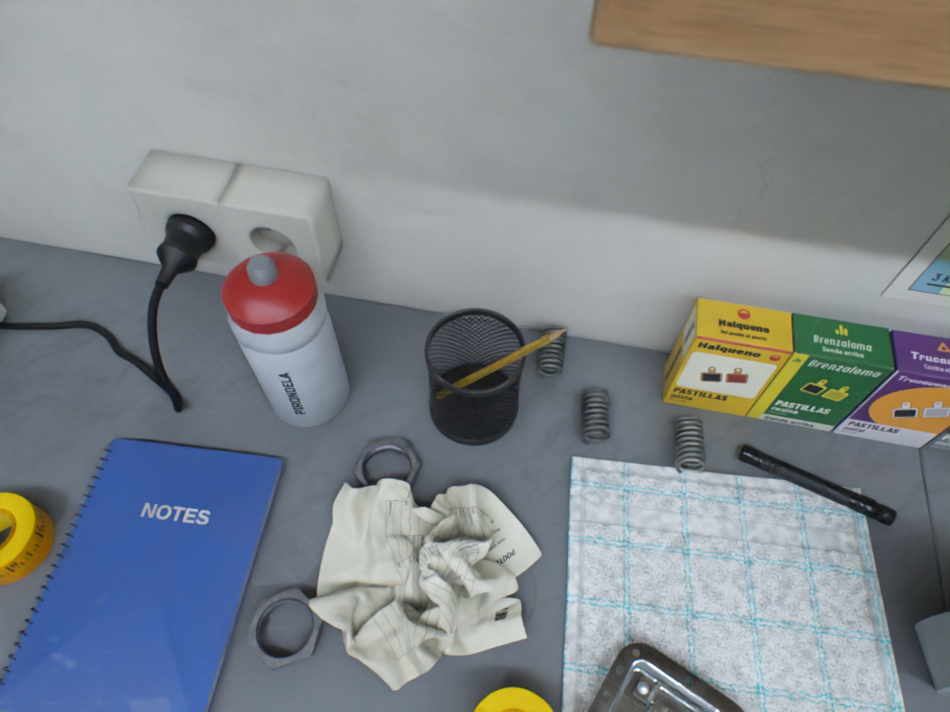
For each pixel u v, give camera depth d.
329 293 0.700
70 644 0.505
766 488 0.588
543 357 0.634
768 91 0.422
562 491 0.587
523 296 0.641
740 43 0.156
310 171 0.558
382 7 0.426
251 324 0.478
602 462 0.598
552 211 0.542
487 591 0.499
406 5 0.421
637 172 0.493
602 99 0.449
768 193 0.486
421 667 0.488
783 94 0.422
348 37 0.448
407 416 0.623
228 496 0.567
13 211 0.689
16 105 0.562
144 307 0.682
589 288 0.612
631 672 0.505
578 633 0.523
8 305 0.681
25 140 0.596
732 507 0.578
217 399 0.629
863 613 0.535
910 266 0.515
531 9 0.408
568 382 0.645
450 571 0.524
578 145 0.484
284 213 0.536
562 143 0.485
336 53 0.460
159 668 0.498
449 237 0.592
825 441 0.617
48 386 0.633
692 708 0.490
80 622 0.514
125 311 0.679
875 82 0.405
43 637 0.508
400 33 0.438
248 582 0.540
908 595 0.547
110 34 0.484
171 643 0.507
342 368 0.592
